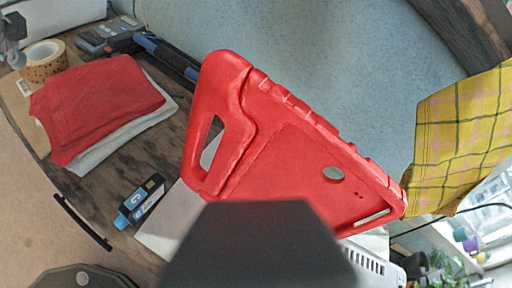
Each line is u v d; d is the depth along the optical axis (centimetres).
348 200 20.0
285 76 46.7
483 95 15.8
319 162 18.1
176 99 39.8
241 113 16.7
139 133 30.7
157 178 24.2
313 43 39.3
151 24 45.0
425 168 22.9
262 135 16.9
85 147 21.6
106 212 21.1
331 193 20.2
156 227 24.6
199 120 18.5
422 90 37.7
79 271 35.3
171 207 27.6
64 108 21.2
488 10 13.8
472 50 19.1
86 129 22.6
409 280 64.5
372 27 33.2
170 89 40.2
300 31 38.3
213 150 38.1
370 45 35.8
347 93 44.7
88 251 53.2
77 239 52.2
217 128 42.1
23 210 38.2
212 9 39.1
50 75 20.7
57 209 51.1
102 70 28.8
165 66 41.7
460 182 22.7
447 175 23.1
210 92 15.7
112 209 21.9
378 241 53.3
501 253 68.4
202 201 31.2
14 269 24.7
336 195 20.1
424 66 34.2
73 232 52.3
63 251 45.3
